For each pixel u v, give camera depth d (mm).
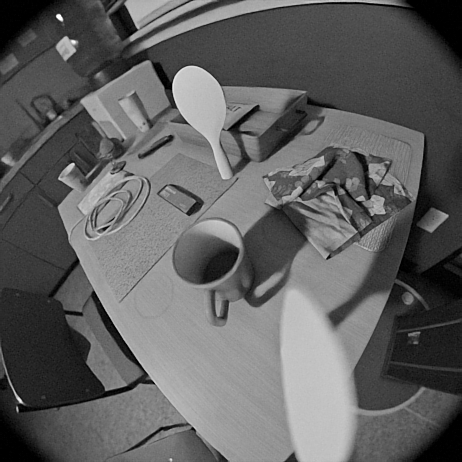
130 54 754
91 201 507
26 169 869
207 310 175
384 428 488
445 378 220
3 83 750
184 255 224
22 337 339
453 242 488
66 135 979
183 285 288
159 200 406
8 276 970
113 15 617
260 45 454
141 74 683
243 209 331
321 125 395
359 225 239
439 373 243
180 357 233
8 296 389
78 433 750
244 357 215
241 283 208
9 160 796
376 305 199
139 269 325
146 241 355
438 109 286
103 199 469
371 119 366
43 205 1043
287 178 312
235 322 240
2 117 872
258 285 257
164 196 385
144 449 360
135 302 296
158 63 742
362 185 253
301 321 54
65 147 1009
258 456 149
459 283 578
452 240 487
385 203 254
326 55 376
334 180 290
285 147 385
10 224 898
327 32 324
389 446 435
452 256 536
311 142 373
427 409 453
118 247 370
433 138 344
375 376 470
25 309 416
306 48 391
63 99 1168
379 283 210
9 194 836
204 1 347
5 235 888
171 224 358
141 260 334
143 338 260
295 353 53
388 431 474
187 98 244
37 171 930
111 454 665
